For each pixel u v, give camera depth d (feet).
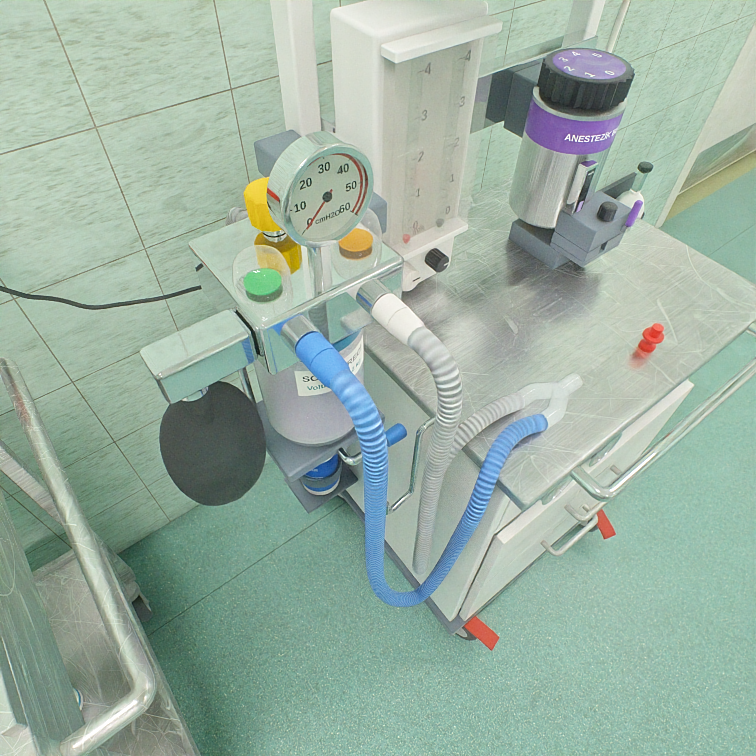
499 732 3.735
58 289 2.712
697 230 7.421
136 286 2.976
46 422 3.185
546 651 4.061
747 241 7.283
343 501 4.799
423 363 2.395
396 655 4.026
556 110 2.279
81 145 2.362
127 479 3.953
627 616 4.229
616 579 4.408
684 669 4.002
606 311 2.624
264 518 4.686
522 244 2.901
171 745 2.849
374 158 1.947
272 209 1.242
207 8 2.326
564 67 2.247
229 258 1.560
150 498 4.268
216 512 4.713
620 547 4.578
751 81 6.949
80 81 2.210
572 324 2.564
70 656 3.106
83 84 2.223
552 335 2.517
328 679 3.919
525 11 3.453
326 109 3.006
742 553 4.564
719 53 5.378
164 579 4.346
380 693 3.870
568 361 2.417
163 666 3.955
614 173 5.624
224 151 2.791
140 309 3.087
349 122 1.959
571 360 2.421
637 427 3.007
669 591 4.355
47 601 3.293
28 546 3.760
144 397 3.540
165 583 4.327
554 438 2.159
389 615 4.203
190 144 2.657
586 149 2.358
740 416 5.458
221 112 2.651
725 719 3.808
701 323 2.583
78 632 3.186
